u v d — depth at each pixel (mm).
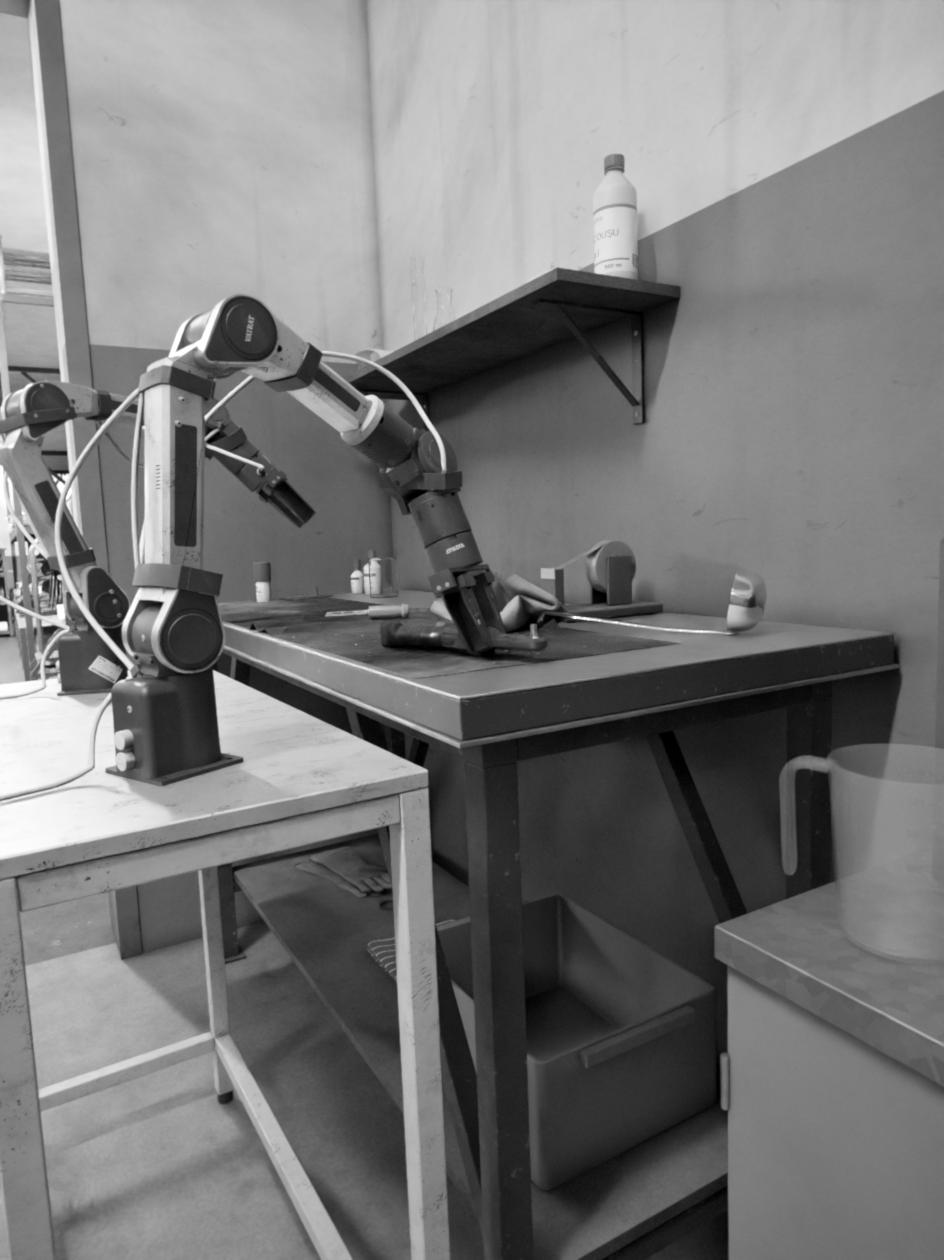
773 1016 670
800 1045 649
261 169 2079
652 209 1338
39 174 6718
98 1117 1486
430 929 739
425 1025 744
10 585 12160
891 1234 592
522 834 1863
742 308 1199
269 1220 1245
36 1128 580
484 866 810
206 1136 1427
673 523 1360
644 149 1341
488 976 823
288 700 2221
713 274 1240
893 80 977
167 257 1986
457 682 790
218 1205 1277
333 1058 1629
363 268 2232
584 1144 1023
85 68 1869
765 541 1200
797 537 1151
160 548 731
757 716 1242
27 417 1086
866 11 998
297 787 688
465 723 722
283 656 1170
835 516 1096
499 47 1669
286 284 2132
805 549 1141
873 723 1074
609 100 1403
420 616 1459
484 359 1699
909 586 1015
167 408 721
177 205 1988
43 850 569
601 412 1494
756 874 1271
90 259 1904
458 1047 949
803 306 1110
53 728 956
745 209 1178
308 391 823
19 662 7759
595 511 1534
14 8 1938
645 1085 1068
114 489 1967
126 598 1195
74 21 1852
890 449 1021
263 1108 1297
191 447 736
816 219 1081
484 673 835
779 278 1139
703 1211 1008
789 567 1167
